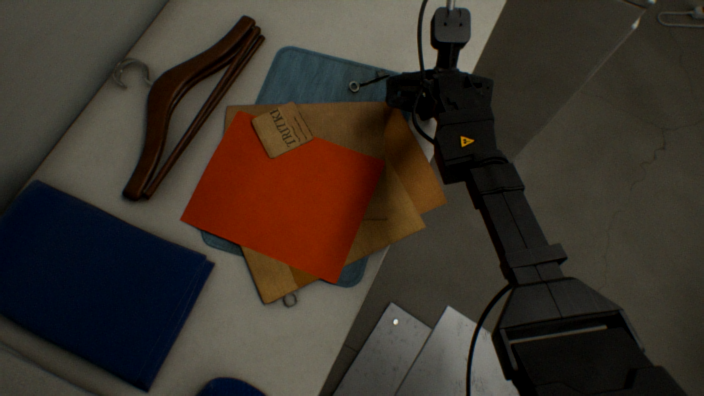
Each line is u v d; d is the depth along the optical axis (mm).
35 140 712
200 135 751
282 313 651
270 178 707
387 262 1575
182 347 638
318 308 653
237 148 732
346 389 1428
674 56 1844
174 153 712
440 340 643
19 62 631
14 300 641
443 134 466
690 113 1755
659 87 1796
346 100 767
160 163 734
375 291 1542
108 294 645
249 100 772
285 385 619
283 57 798
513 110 1275
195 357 633
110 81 789
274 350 635
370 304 1527
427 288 1543
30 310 636
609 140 1721
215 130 753
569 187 1659
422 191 711
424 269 1565
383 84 776
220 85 753
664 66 1828
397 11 831
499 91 1230
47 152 743
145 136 752
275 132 736
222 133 751
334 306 654
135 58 778
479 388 621
